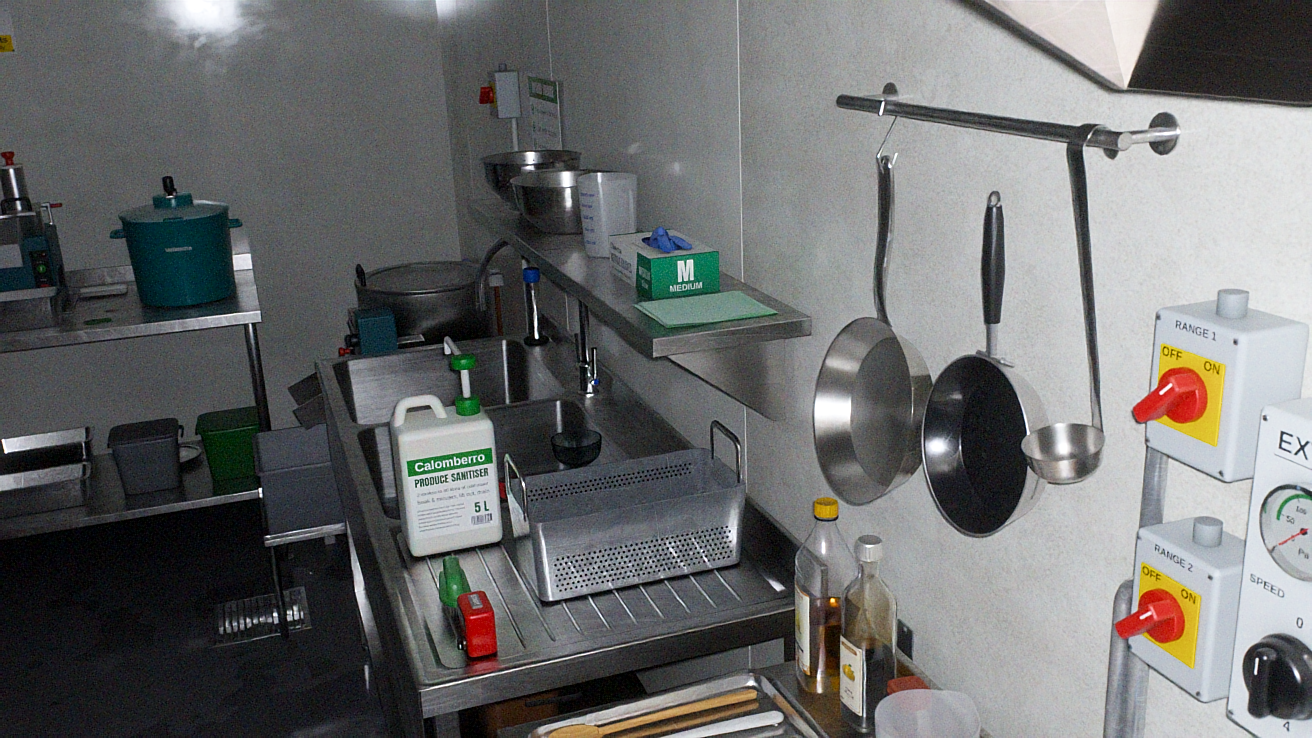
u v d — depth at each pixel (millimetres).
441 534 2158
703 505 2019
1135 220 1170
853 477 1610
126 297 4180
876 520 1762
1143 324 1179
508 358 3504
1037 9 876
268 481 3564
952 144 1444
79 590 4074
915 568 1673
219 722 3292
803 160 1822
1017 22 874
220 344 4601
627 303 1974
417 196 4694
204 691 3443
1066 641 1369
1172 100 1104
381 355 3386
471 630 1814
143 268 3962
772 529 2094
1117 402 1231
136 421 4577
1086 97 1212
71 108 4218
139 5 4200
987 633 1523
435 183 4703
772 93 1892
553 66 3092
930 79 1469
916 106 1386
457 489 2144
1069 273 1273
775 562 2081
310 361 4732
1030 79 1290
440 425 2117
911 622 1706
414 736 1980
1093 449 1224
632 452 2600
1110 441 1249
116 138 4289
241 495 4120
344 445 2709
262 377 4031
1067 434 1241
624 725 1617
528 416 2945
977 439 1394
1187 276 1116
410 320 3562
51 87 4180
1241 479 1016
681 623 1895
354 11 4434
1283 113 993
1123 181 1178
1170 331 1047
